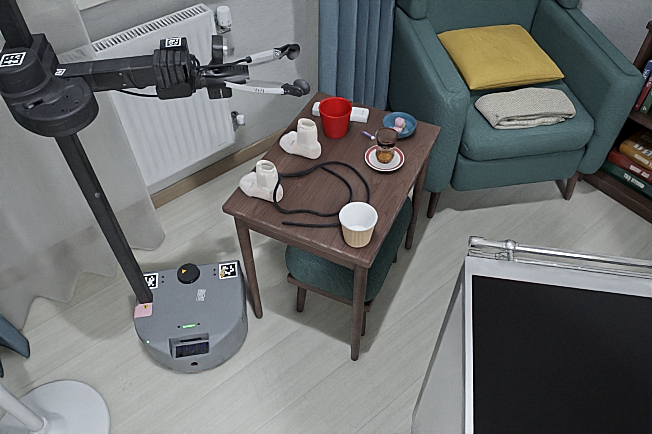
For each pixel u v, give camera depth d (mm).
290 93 1118
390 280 1888
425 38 1815
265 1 1874
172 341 1577
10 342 1572
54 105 914
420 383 1631
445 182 1881
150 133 1775
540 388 747
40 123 891
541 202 2140
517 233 2032
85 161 1193
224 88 1151
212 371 1658
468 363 773
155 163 1867
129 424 1545
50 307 1810
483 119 1796
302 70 2206
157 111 1739
